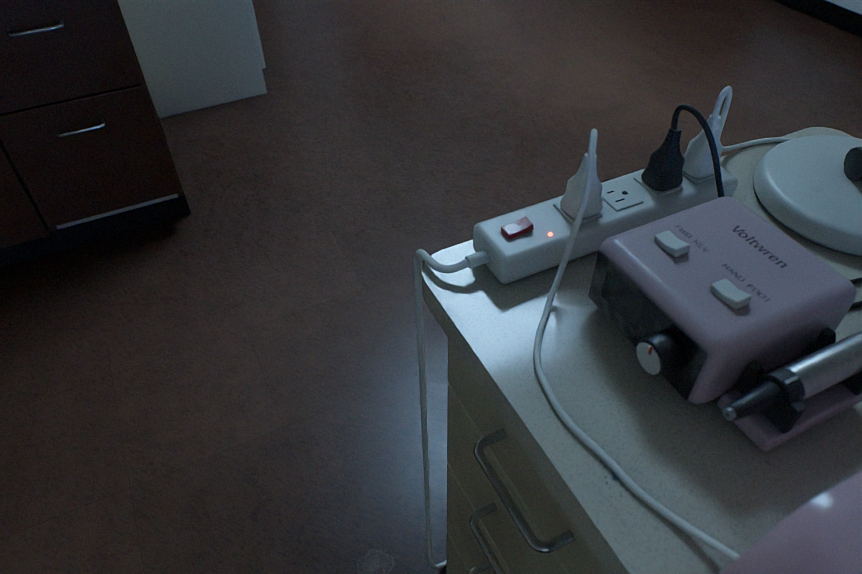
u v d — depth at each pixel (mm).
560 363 471
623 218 541
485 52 2563
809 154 614
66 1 1331
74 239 1739
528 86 2356
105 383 1419
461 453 694
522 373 465
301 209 1854
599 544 387
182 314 1564
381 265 1677
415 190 1910
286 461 1273
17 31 1326
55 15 1338
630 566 366
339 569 1120
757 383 409
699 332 401
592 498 395
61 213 1610
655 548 373
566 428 431
